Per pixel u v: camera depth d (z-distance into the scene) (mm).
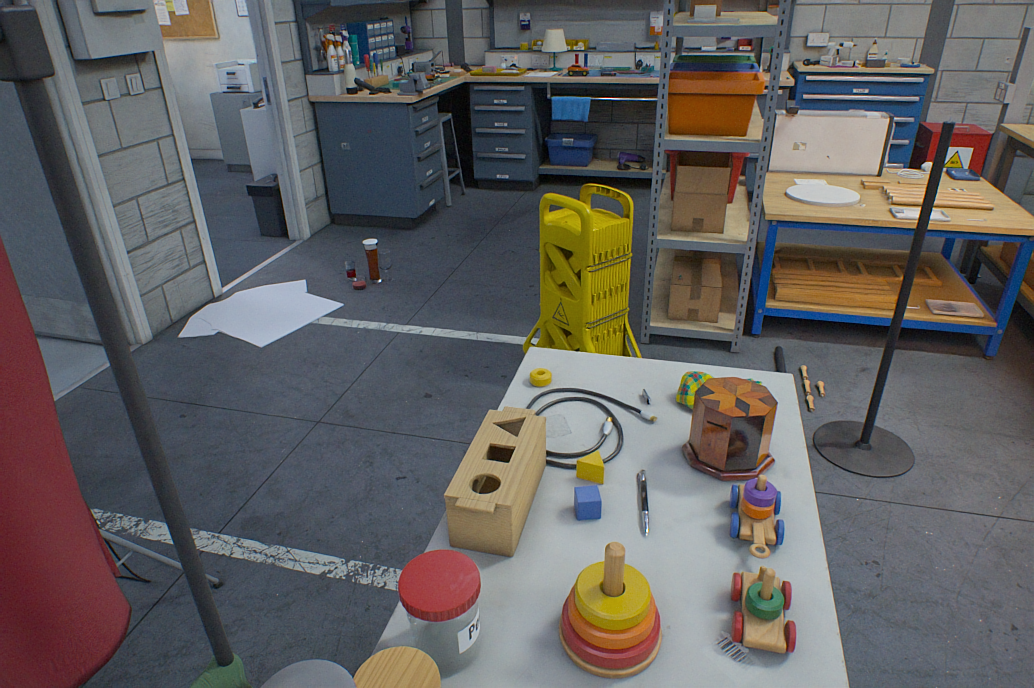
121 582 1975
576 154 5584
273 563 2031
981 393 2760
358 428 2647
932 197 2002
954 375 2890
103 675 1702
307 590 1937
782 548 897
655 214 2902
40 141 640
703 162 3147
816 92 4938
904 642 1735
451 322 3458
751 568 868
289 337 3351
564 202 2550
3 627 624
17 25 591
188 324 3497
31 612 639
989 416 2615
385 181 4657
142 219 3248
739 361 3040
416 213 4711
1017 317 3363
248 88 6005
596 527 941
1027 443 2457
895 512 2160
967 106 5074
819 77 4858
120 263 3126
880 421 2605
